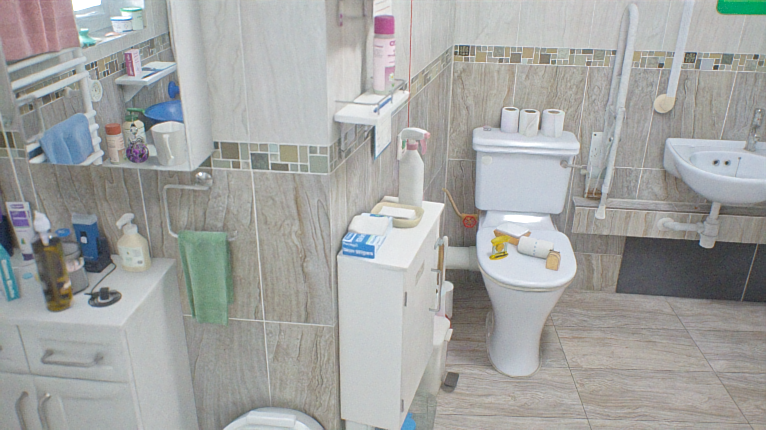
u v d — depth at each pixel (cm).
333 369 186.9
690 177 263.2
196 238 165.9
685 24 259.3
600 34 273.1
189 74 144.0
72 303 154.3
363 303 177.7
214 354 189.5
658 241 308.7
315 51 148.7
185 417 191.2
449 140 300.0
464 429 237.0
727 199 258.1
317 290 176.1
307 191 163.9
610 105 277.7
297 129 157.2
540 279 239.2
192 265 167.9
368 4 171.0
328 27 147.5
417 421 240.5
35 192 173.0
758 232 292.5
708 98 279.2
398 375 184.1
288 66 150.9
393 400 188.5
